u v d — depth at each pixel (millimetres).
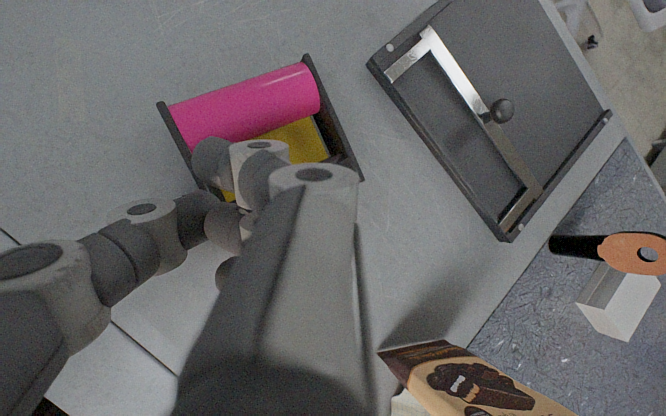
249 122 210
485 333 313
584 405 355
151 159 224
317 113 244
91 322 96
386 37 286
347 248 60
